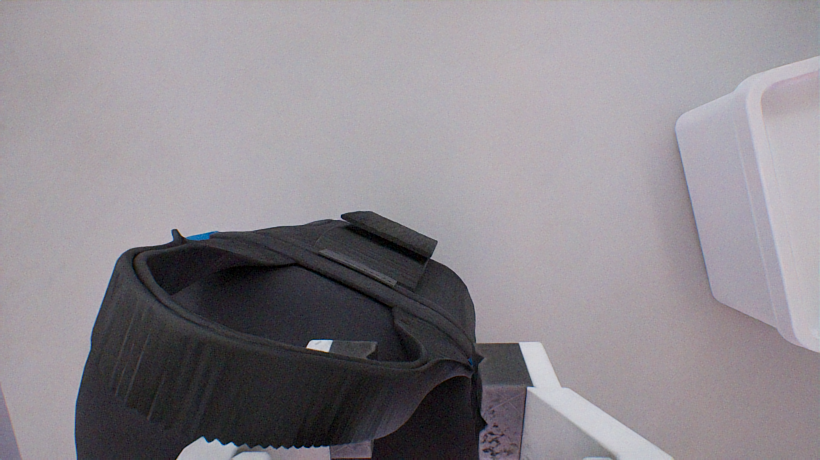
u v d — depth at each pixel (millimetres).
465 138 257
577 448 71
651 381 259
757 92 173
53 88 279
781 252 177
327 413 56
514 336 265
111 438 107
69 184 284
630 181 250
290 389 50
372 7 255
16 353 299
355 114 262
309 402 53
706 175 220
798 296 178
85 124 279
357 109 262
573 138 251
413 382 73
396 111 259
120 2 270
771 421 254
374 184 265
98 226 285
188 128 273
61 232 288
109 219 283
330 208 269
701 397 257
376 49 257
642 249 253
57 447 302
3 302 296
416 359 92
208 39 267
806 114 179
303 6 259
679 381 258
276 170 270
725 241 218
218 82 268
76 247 288
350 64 260
